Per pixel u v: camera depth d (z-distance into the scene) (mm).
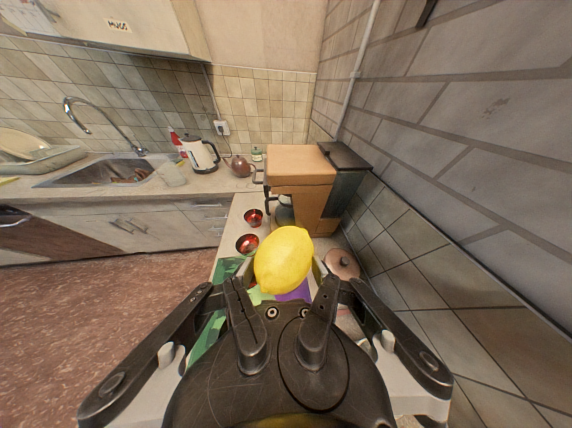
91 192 717
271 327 65
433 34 262
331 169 316
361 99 461
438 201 263
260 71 808
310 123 1021
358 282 96
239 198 745
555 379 167
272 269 119
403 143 324
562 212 158
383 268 397
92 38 505
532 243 175
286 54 776
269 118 994
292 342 58
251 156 1163
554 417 171
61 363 877
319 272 118
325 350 54
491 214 203
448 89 243
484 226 210
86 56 712
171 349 56
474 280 219
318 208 407
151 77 782
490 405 217
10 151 793
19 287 1153
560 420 168
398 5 327
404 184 326
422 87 281
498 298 198
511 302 188
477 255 219
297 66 816
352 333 362
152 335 61
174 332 62
